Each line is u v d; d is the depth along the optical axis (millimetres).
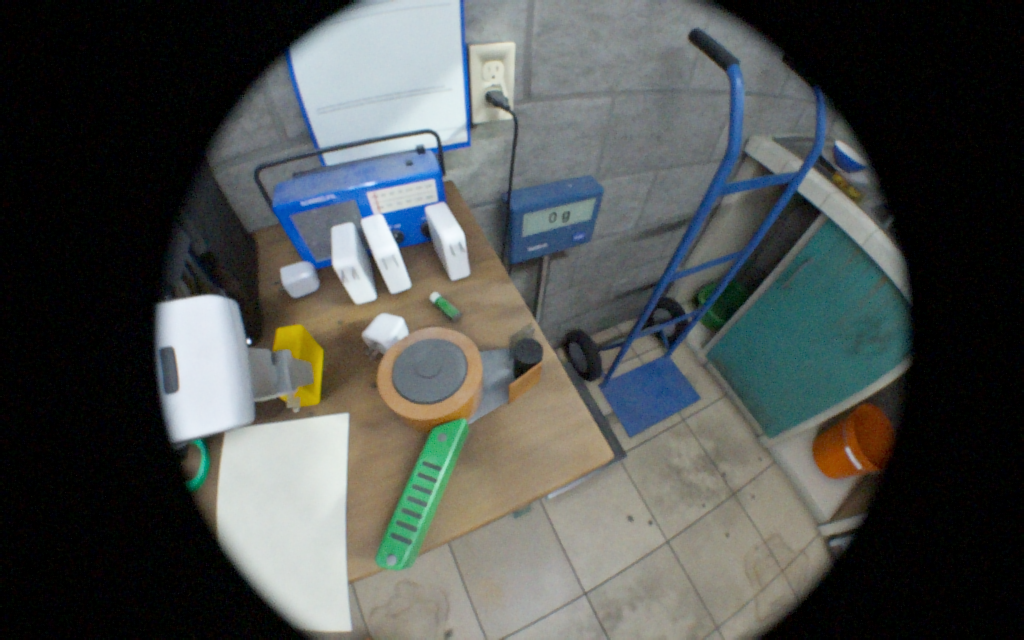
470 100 492
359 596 897
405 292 449
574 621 912
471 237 520
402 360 329
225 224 378
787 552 1036
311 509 293
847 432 1019
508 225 666
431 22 357
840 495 1096
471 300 450
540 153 656
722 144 864
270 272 453
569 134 648
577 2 447
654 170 841
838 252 779
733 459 1227
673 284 1445
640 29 520
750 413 1245
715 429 1293
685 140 796
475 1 397
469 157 597
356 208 417
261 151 425
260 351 230
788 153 837
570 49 509
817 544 1046
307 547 273
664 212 1008
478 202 685
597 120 648
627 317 1531
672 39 557
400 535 253
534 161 665
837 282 807
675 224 1089
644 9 489
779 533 1075
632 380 1384
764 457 1237
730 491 1158
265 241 488
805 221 1276
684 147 815
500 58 442
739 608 934
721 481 1178
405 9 330
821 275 844
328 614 244
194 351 125
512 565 991
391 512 301
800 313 940
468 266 454
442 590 935
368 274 421
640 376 1397
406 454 333
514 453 342
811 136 958
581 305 1243
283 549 269
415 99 427
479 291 460
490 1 404
